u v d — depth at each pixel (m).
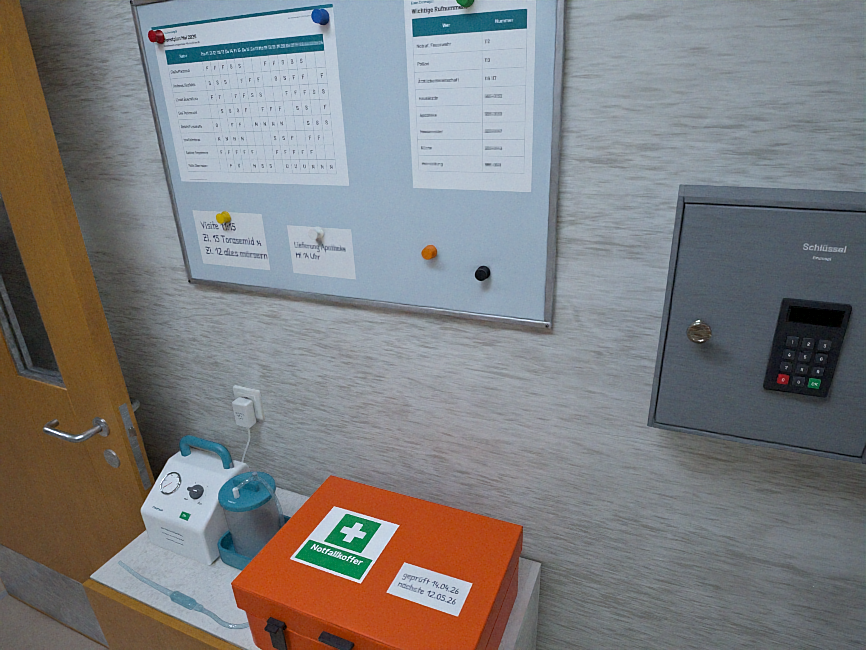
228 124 1.056
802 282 0.696
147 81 1.089
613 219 0.857
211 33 0.994
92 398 1.249
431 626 0.855
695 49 0.729
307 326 1.191
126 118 1.170
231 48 0.990
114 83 1.146
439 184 0.934
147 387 1.512
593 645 1.222
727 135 0.753
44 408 1.359
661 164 0.800
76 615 1.823
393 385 1.159
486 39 0.816
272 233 1.115
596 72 0.787
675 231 0.734
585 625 1.208
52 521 1.603
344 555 0.996
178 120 1.100
